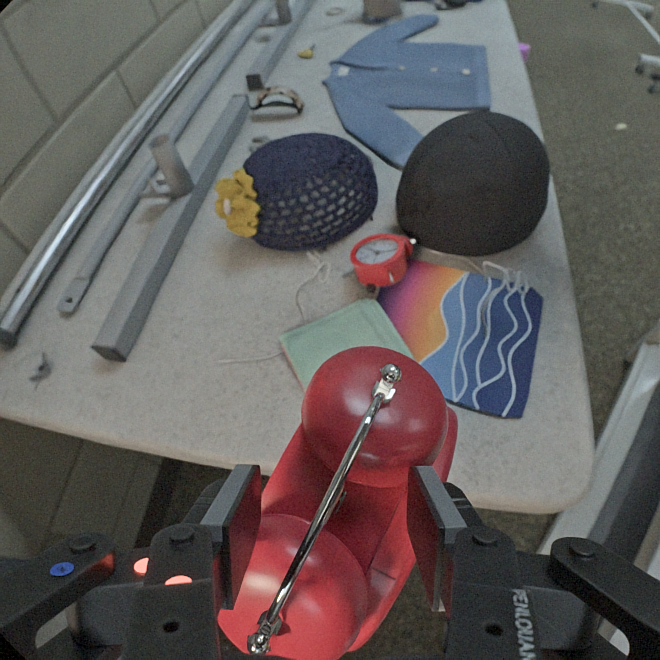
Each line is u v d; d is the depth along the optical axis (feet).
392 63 2.346
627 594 0.189
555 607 0.221
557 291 1.420
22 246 1.891
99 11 2.090
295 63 2.538
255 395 1.319
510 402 1.210
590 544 0.234
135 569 0.235
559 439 1.149
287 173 1.452
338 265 1.579
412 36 2.618
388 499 0.438
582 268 4.371
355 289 1.509
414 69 2.261
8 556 1.835
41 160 1.922
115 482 2.755
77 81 2.061
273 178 1.449
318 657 0.347
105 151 2.219
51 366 1.457
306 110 2.201
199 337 1.462
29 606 0.169
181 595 0.176
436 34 2.611
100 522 2.601
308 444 0.465
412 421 0.405
